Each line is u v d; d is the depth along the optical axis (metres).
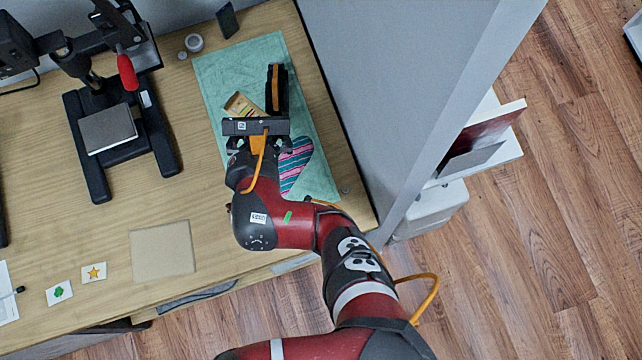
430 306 1.995
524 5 0.408
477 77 0.525
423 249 2.051
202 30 1.394
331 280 0.719
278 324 1.992
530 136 2.159
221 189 1.281
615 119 2.169
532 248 2.042
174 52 1.380
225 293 1.830
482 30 0.431
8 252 1.254
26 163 1.311
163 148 1.274
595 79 2.217
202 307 2.015
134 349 1.980
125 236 1.257
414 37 0.600
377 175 1.112
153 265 1.238
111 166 1.284
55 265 1.243
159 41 1.389
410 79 0.667
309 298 2.014
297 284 2.028
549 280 2.009
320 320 1.992
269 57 1.367
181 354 1.972
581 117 2.175
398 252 2.051
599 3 2.310
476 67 0.499
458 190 1.595
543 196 2.093
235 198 0.924
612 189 2.094
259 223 0.875
